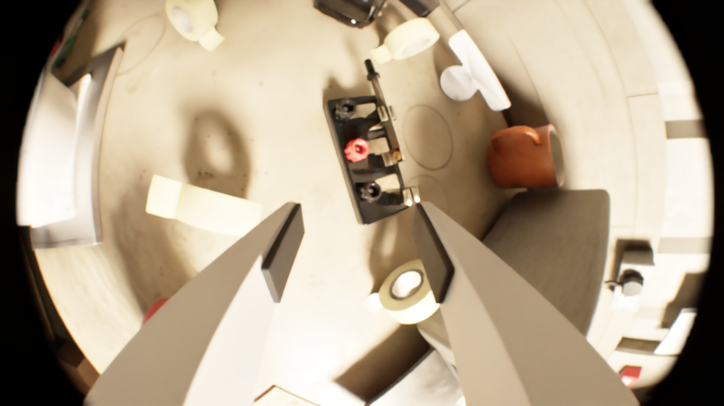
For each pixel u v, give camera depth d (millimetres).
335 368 169
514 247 195
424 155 215
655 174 99
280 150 154
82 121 52
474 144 256
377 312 190
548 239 169
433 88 226
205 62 121
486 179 266
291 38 154
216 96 129
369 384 185
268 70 147
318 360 162
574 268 121
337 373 170
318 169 167
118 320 77
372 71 148
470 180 249
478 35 257
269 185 151
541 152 191
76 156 53
